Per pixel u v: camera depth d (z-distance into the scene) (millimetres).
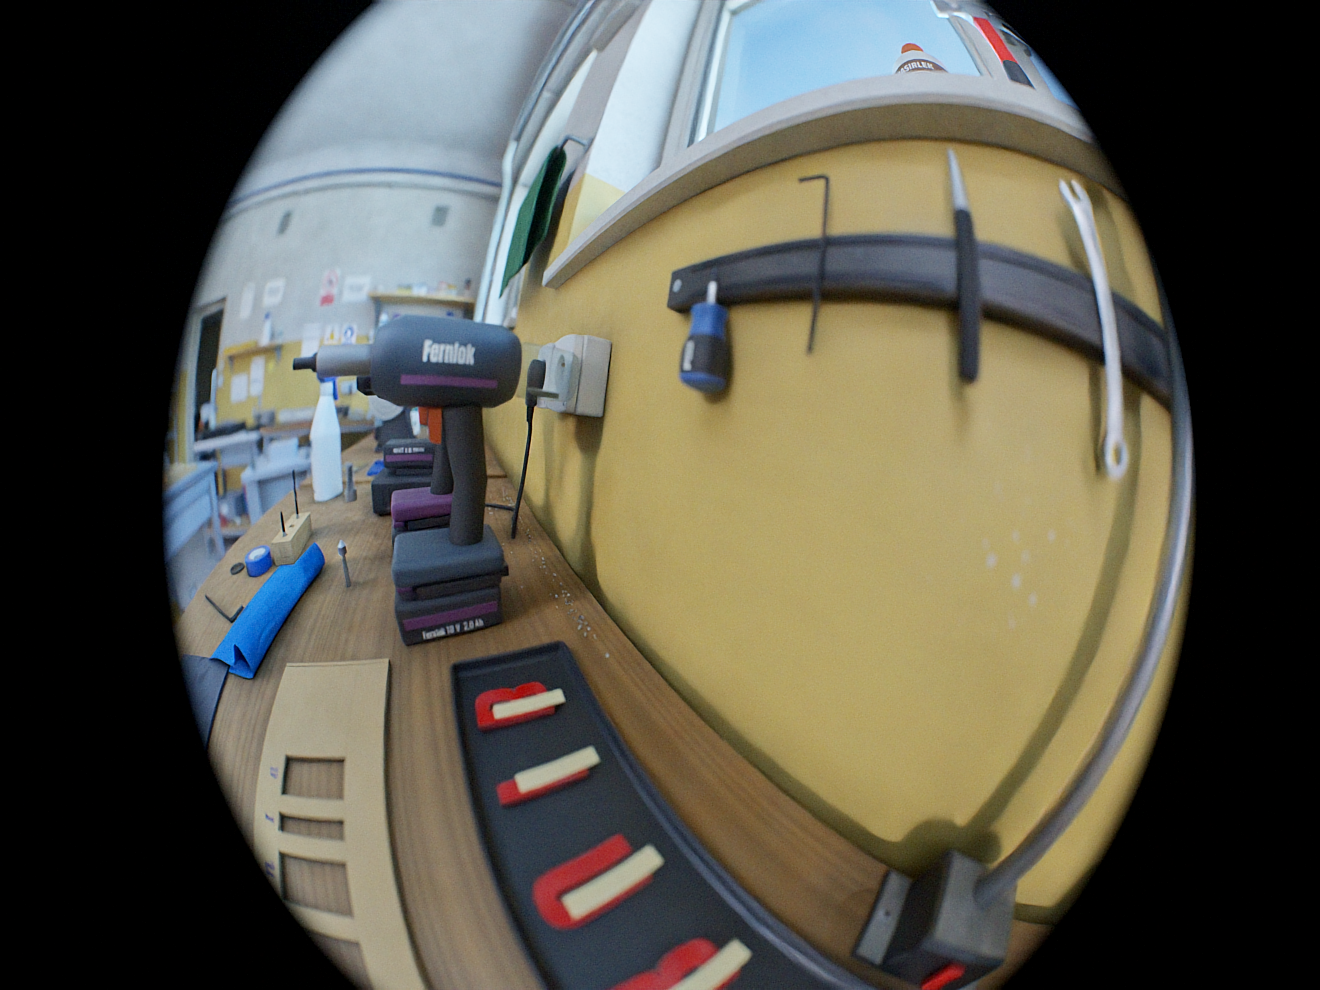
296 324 862
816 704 167
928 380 114
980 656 92
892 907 63
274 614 86
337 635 145
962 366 83
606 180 481
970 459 100
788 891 94
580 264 406
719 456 225
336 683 107
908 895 64
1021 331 68
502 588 317
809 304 161
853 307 140
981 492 96
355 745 85
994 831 54
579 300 420
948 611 109
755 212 181
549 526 532
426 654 191
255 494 290
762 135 136
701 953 62
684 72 450
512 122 1311
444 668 188
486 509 516
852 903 77
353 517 325
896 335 124
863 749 139
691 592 253
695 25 377
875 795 126
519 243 545
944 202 82
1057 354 53
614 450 339
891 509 135
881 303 127
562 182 565
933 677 112
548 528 537
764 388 192
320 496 310
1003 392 82
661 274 267
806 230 154
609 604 365
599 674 243
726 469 220
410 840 66
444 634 213
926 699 113
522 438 690
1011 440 82
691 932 74
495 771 132
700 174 195
